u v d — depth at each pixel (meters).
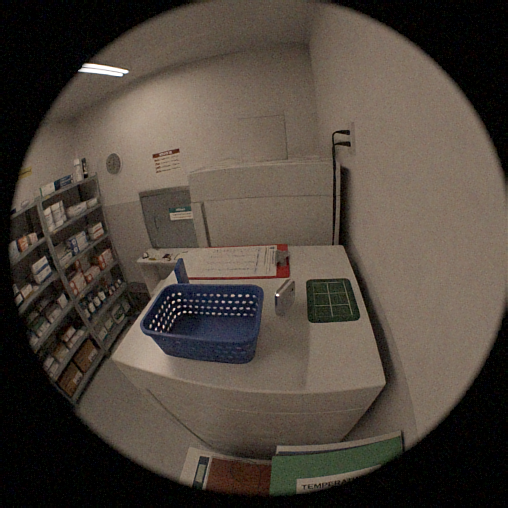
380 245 0.556
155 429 1.277
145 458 0.961
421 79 0.214
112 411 1.336
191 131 1.762
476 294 0.171
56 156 1.596
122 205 2.158
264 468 0.492
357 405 0.372
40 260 1.261
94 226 2.044
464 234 0.203
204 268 0.781
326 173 0.836
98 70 0.912
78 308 1.671
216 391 0.384
